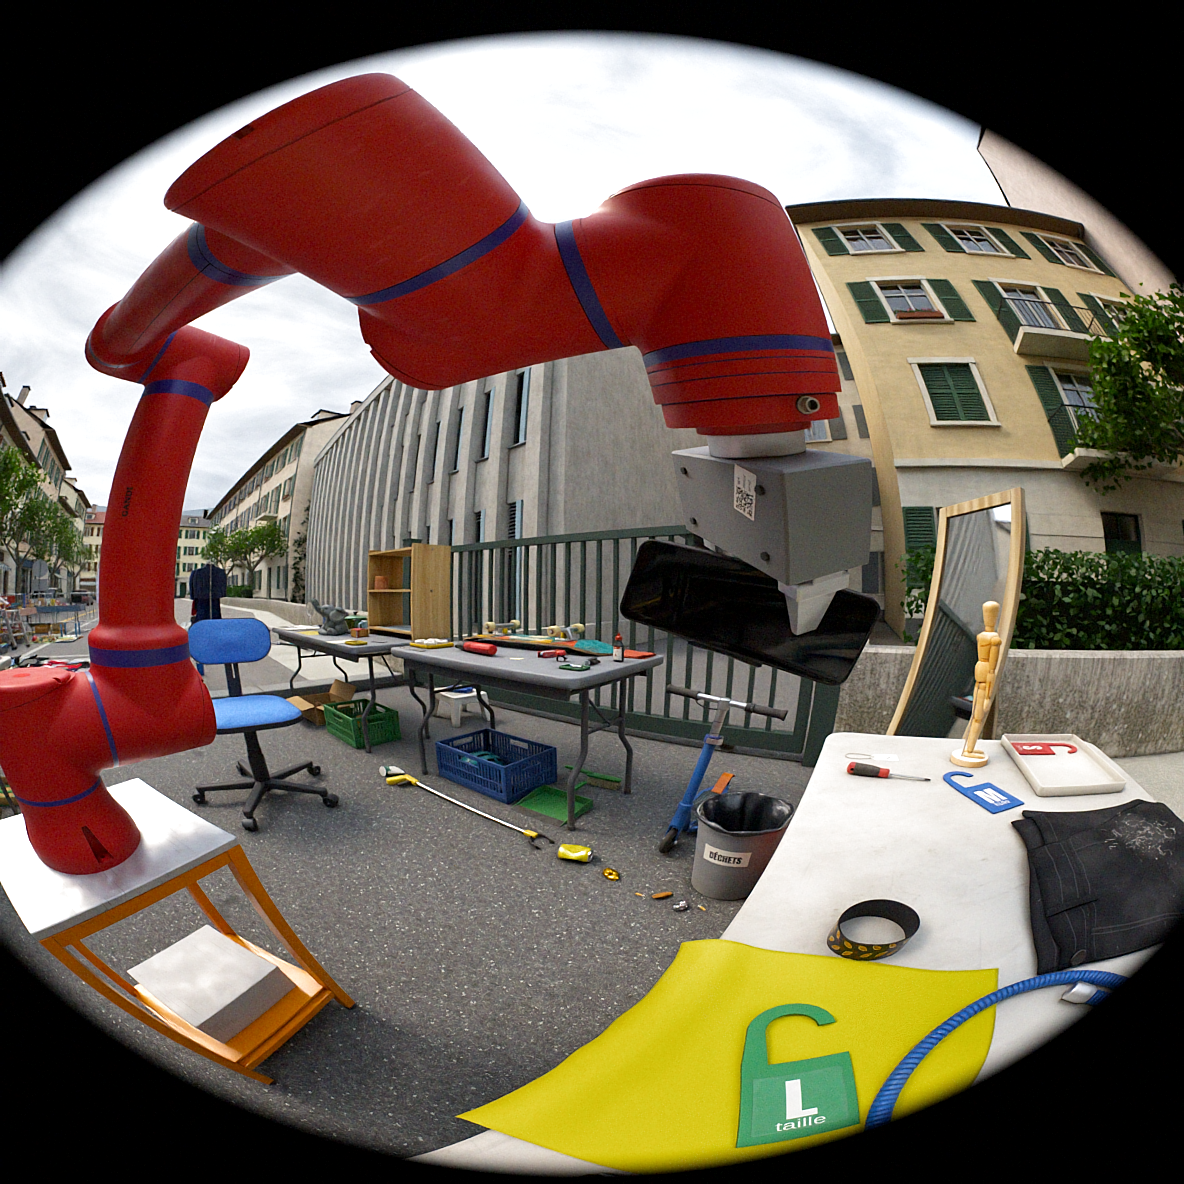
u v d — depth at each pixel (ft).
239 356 1.279
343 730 7.046
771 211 0.321
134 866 0.732
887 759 1.714
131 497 1.063
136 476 1.058
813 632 0.806
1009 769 1.267
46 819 0.496
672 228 0.364
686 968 0.588
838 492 0.568
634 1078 0.226
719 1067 0.233
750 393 0.516
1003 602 2.480
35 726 0.606
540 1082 0.223
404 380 0.664
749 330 0.453
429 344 0.570
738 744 6.896
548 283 0.461
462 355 0.605
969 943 0.388
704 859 3.101
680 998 0.472
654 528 7.751
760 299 0.418
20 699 0.569
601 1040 0.362
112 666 1.028
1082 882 0.315
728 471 0.676
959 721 2.686
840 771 1.667
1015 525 2.385
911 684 3.535
